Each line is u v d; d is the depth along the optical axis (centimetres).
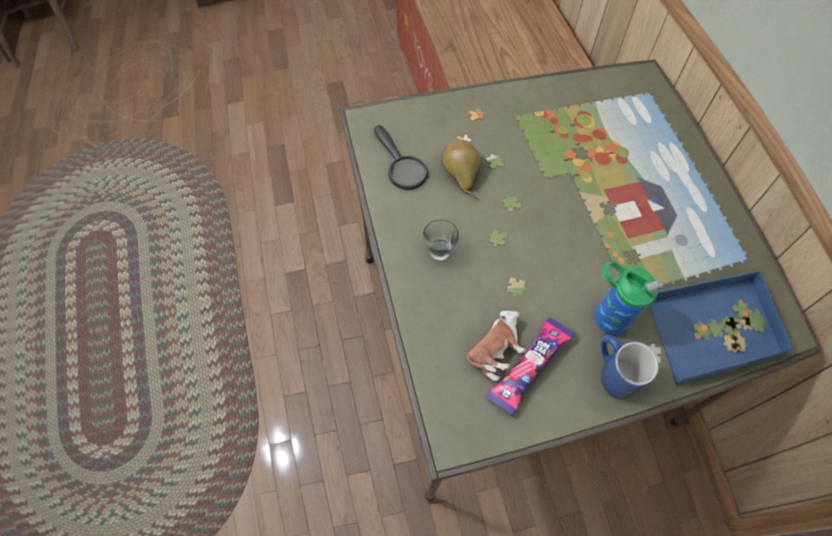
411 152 129.9
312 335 185.4
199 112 231.9
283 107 233.0
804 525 120.5
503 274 115.3
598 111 136.9
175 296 190.8
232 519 156.5
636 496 160.8
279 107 233.0
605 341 101.3
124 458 163.3
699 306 111.8
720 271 116.1
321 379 178.3
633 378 104.1
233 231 204.0
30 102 236.9
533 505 160.1
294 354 182.2
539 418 101.2
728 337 107.8
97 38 257.2
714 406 158.1
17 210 207.3
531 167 128.4
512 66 176.2
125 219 205.6
